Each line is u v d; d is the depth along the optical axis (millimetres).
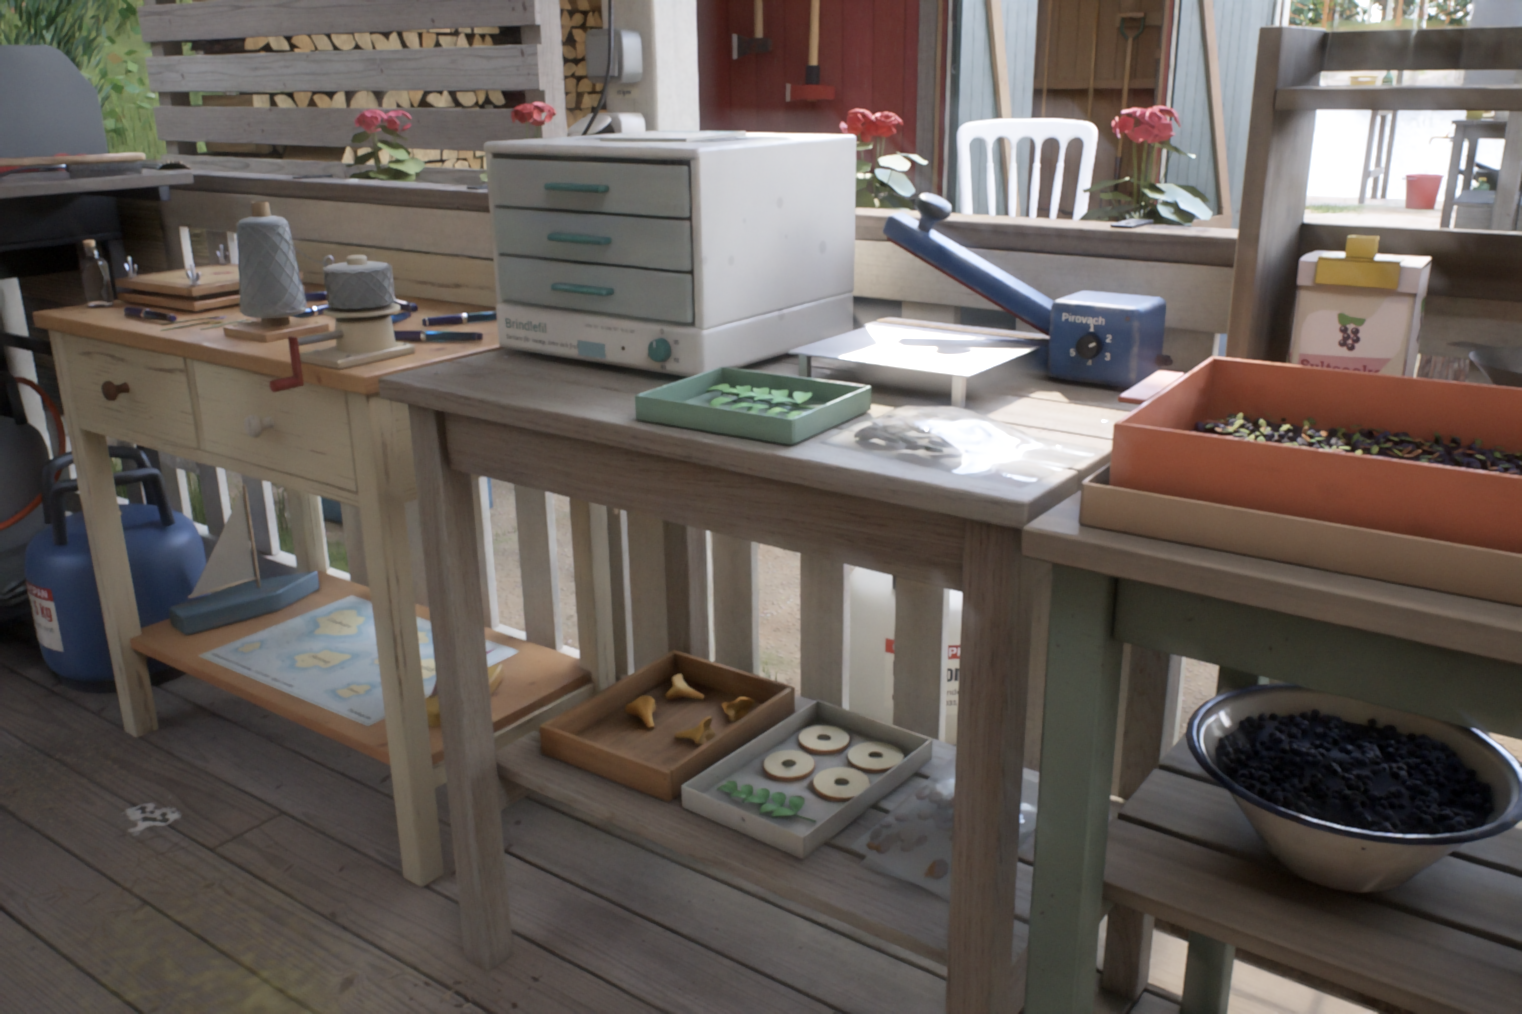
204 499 2656
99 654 2278
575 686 1961
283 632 2134
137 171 2192
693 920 1680
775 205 1341
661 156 1251
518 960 1608
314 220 2173
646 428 1155
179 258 2470
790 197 1361
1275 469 824
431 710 1813
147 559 2277
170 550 2314
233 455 1745
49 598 2254
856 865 1336
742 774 1503
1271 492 829
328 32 3526
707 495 1175
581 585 1944
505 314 1438
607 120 1612
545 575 2079
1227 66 6755
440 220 1986
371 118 2198
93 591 2242
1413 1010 897
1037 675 1580
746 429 1110
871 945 1630
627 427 1166
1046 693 945
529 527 2071
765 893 1734
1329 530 799
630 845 1846
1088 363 1267
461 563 1427
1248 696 1119
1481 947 936
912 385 1300
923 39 4627
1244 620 853
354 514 2352
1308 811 963
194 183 2351
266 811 1943
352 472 1592
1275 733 1073
